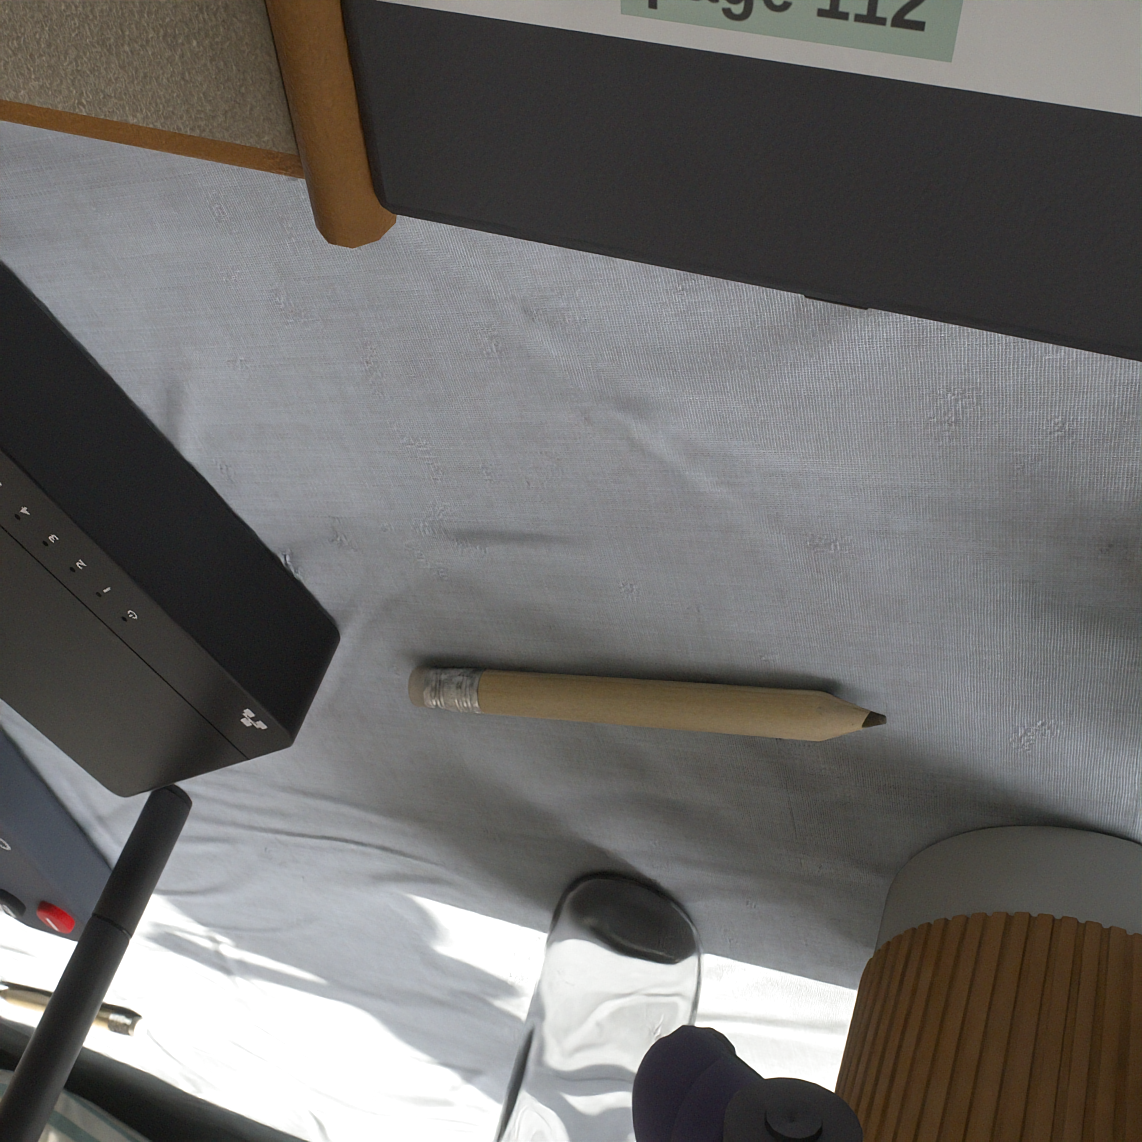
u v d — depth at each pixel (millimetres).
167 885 372
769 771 219
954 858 209
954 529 164
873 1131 185
